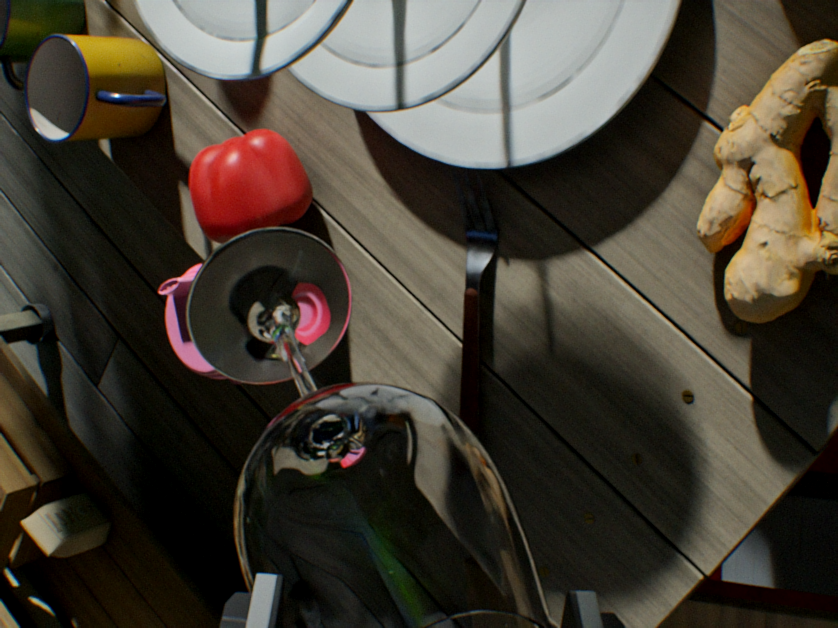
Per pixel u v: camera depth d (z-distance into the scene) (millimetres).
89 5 919
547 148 663
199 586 2158
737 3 606
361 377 802
